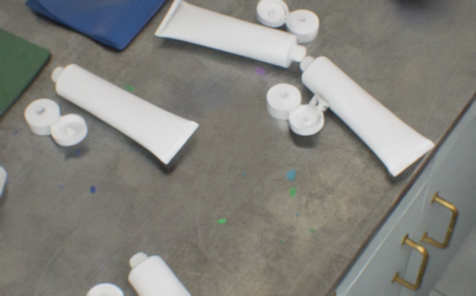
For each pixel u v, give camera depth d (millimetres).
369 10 1287
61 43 1260
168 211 1122
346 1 1296
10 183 1144
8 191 1138
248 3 1295
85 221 1115
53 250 1095
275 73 1231
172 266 1083
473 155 1566
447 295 2015
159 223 1113
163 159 1141
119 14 1262
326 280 1072
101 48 1255
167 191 1136
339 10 1288
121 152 1167
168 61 1242
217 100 1208
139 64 1240
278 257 1088
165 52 1251
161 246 1097
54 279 1075
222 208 1123
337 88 1170
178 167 1154
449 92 1212
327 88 1175
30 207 1126
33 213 1121
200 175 1148
